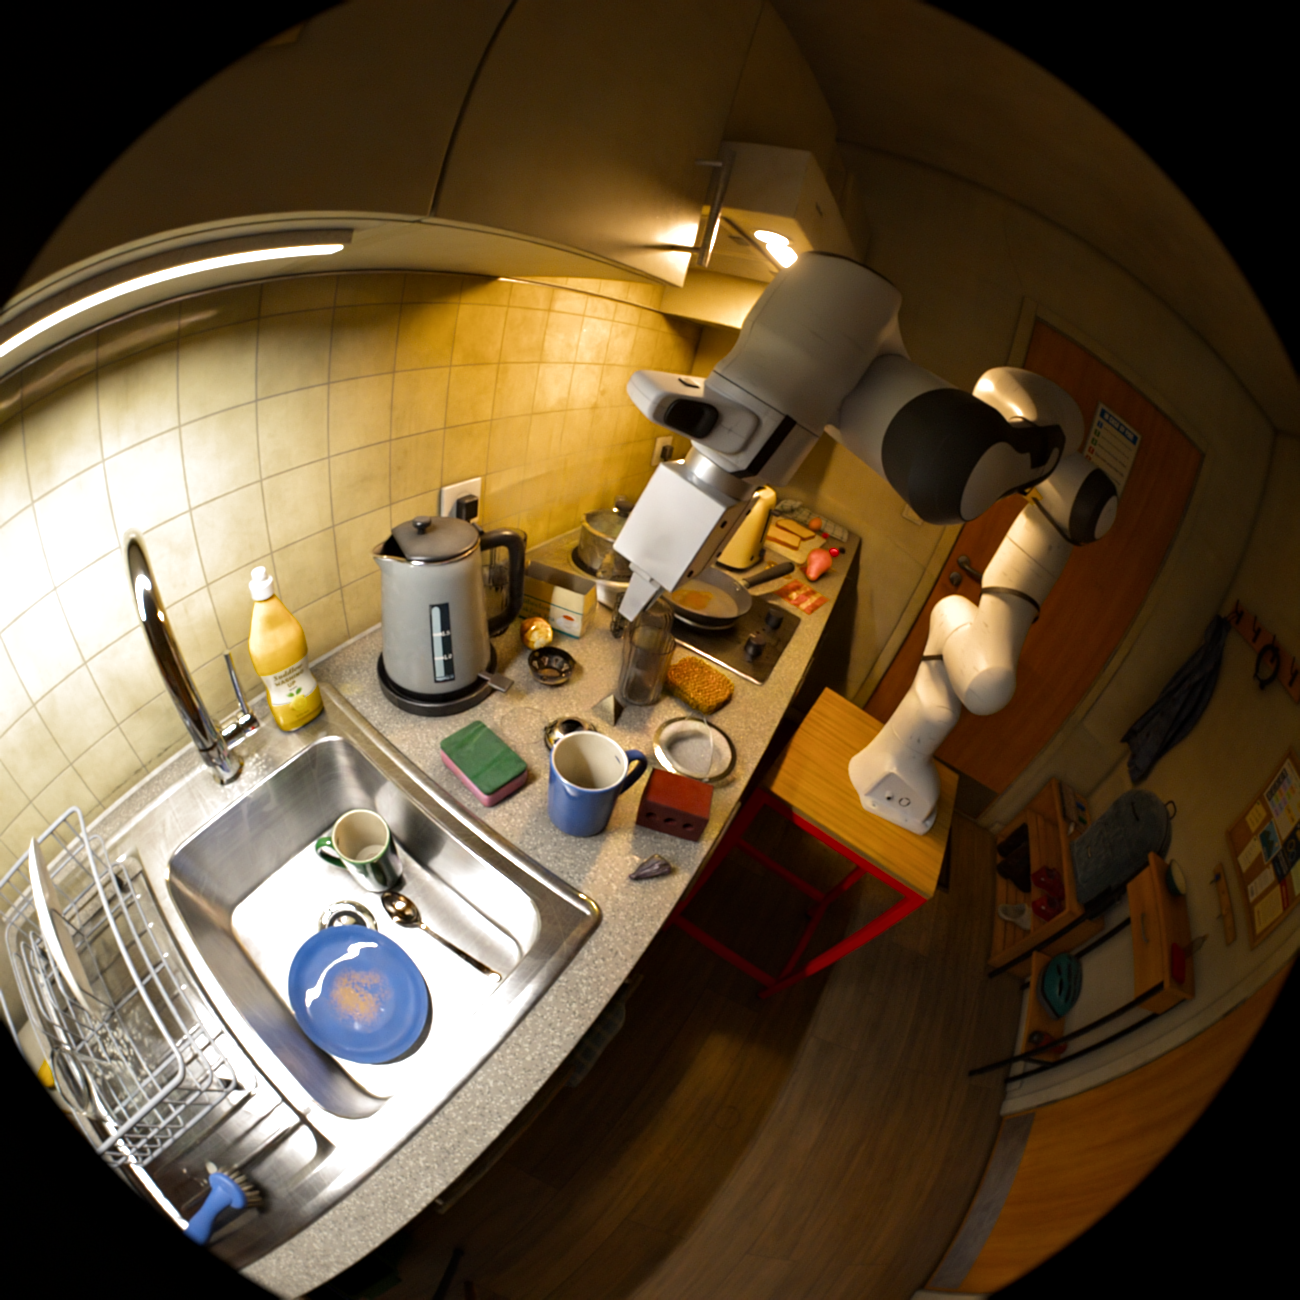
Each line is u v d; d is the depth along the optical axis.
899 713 0.754
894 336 0.244
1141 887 0.649
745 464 0.282
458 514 0.724
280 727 0.498
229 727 0.413
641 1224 0.529
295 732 0.511
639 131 0.219
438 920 0.522
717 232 0.450
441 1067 0.280
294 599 0.532
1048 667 1.362
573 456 0.945
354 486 0.538
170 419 0.255
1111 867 0.864
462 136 0.136
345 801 0.586
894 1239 0.361
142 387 0.201
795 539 1.313
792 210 0.321
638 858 0.505
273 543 0.463
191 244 0.080
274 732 0.500
